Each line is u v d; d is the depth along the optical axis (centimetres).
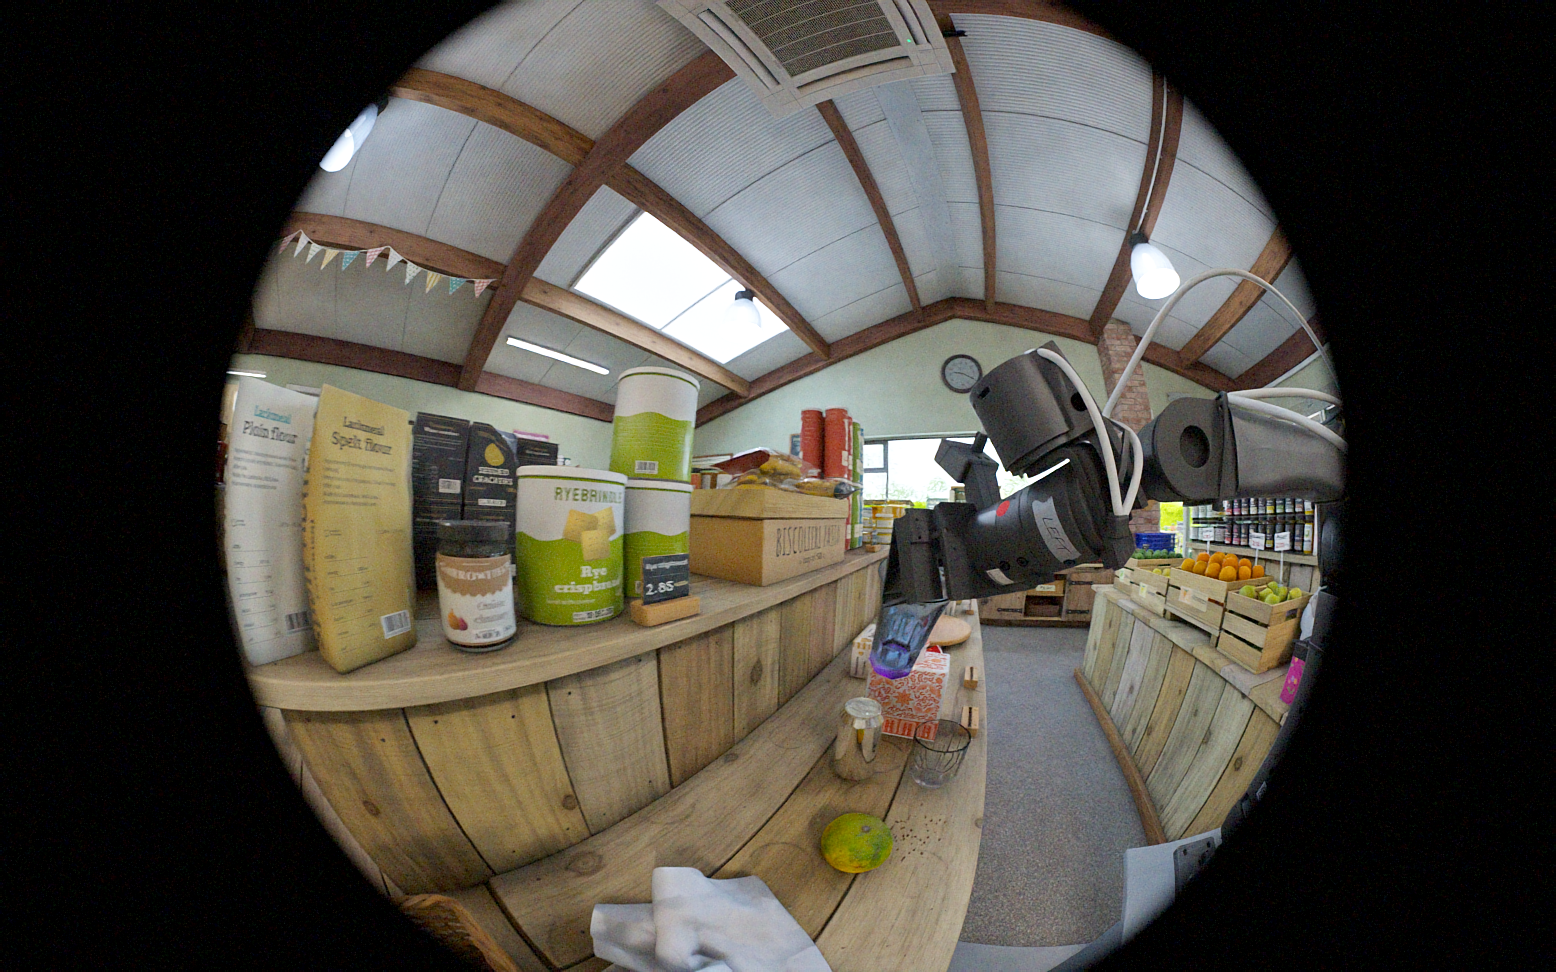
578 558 28.9
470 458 32.6
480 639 17.9
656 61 74.4
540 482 27.5
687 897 13.0
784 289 334.9
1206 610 44.4
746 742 47.1
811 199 219.8
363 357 153.8
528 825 16.1
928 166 178.7
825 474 106.6
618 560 33.9
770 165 181.0
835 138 159.4
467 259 157.1
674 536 44.7
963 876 16.4
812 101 87.1
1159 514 230.2
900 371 416.4
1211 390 173.4
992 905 27.9
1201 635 45.6
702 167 172.4
